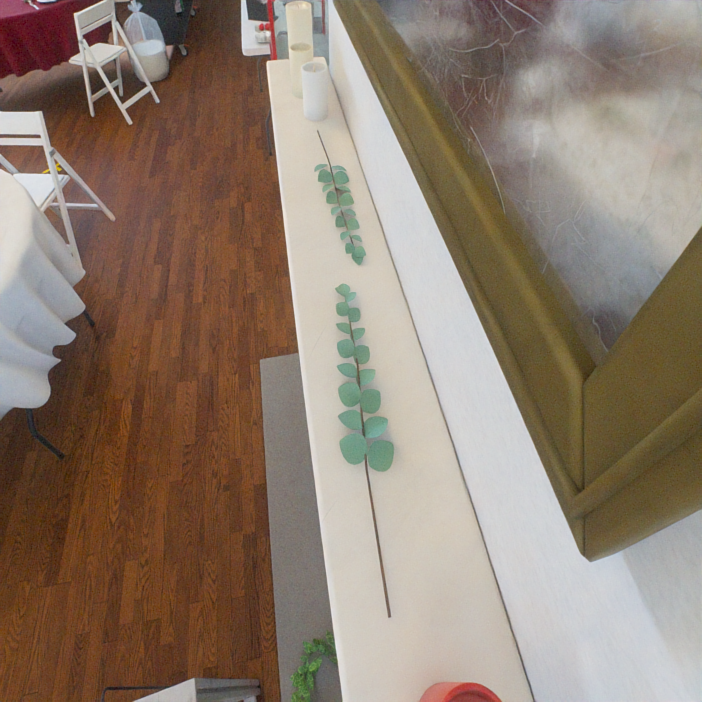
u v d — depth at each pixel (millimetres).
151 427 1901
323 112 943
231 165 3178
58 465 1778
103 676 1355
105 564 1559
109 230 2705
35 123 2055
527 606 357
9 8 3143
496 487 395
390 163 631
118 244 2626
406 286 629
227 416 1947
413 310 608
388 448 486
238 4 5586
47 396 1510
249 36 2786
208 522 1668
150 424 1909
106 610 1470
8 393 1374
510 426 353
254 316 2304
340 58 940
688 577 187
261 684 1366
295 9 973
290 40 1032
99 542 1604
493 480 400
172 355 2137
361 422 505
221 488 1751
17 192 1649
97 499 1701
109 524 1646
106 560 1568
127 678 1356
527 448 329
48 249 1706
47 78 4125
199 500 1718
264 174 3114
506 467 369
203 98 3848
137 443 1853
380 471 472
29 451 1809
